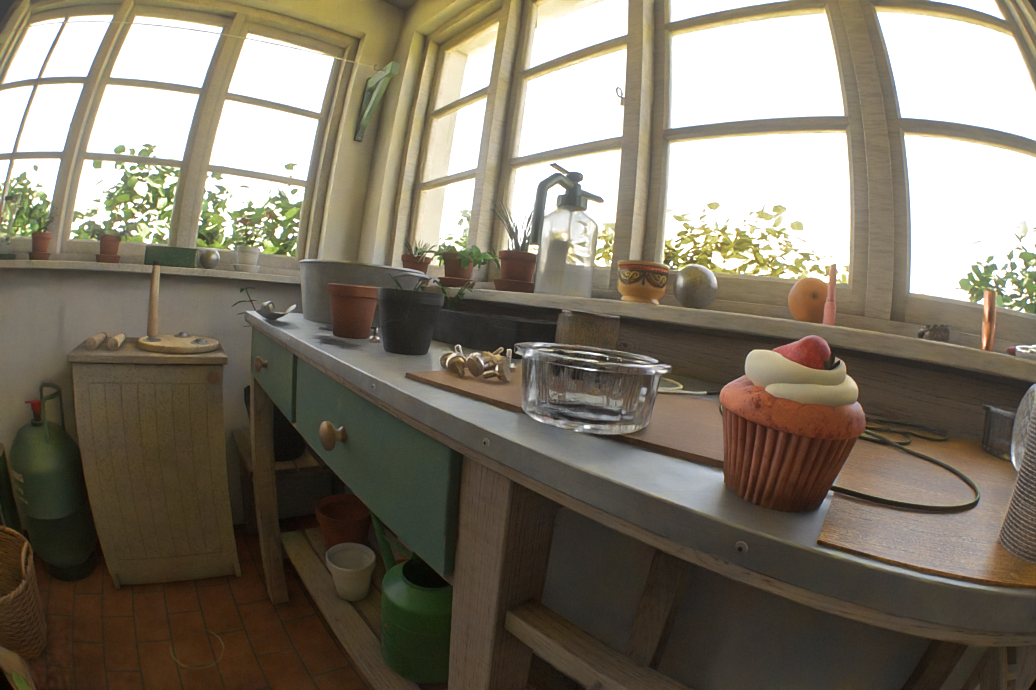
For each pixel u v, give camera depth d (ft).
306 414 1.865
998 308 1.221
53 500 2.075
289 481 4.946
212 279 4.014
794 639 1.617
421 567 2.658
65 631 1.500
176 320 3.768
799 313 1.745
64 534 2.128
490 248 3.954
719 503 0.567
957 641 0.234
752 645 1.780
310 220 5.012
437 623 2.102
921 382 1.262
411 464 1.152
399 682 2.088
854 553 0.392
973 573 0.263
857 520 0.474
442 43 4.799
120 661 1.689
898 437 1.000
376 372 1.292
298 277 4.498
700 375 2.034
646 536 0.598
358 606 2.760
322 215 5.020
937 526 0.409
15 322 2.229
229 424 4.336
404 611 2.099
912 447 0.879
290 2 3.817
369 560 2.995
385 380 1.192
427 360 1.678
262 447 3.171
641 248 2.798
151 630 2.239
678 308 1.953
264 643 2.727
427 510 1.095
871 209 1.631
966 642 0.221
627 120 2.694
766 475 0.540
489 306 3.183
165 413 2.899
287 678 2.431
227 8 3.404
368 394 1.262
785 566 0.440
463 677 1.036
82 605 1.950
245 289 4.052
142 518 2.718
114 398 2.535
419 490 1.123
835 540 0.423
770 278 2.221
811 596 0.411
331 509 3.544
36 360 2.494
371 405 1.334
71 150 2.529
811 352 0.533
